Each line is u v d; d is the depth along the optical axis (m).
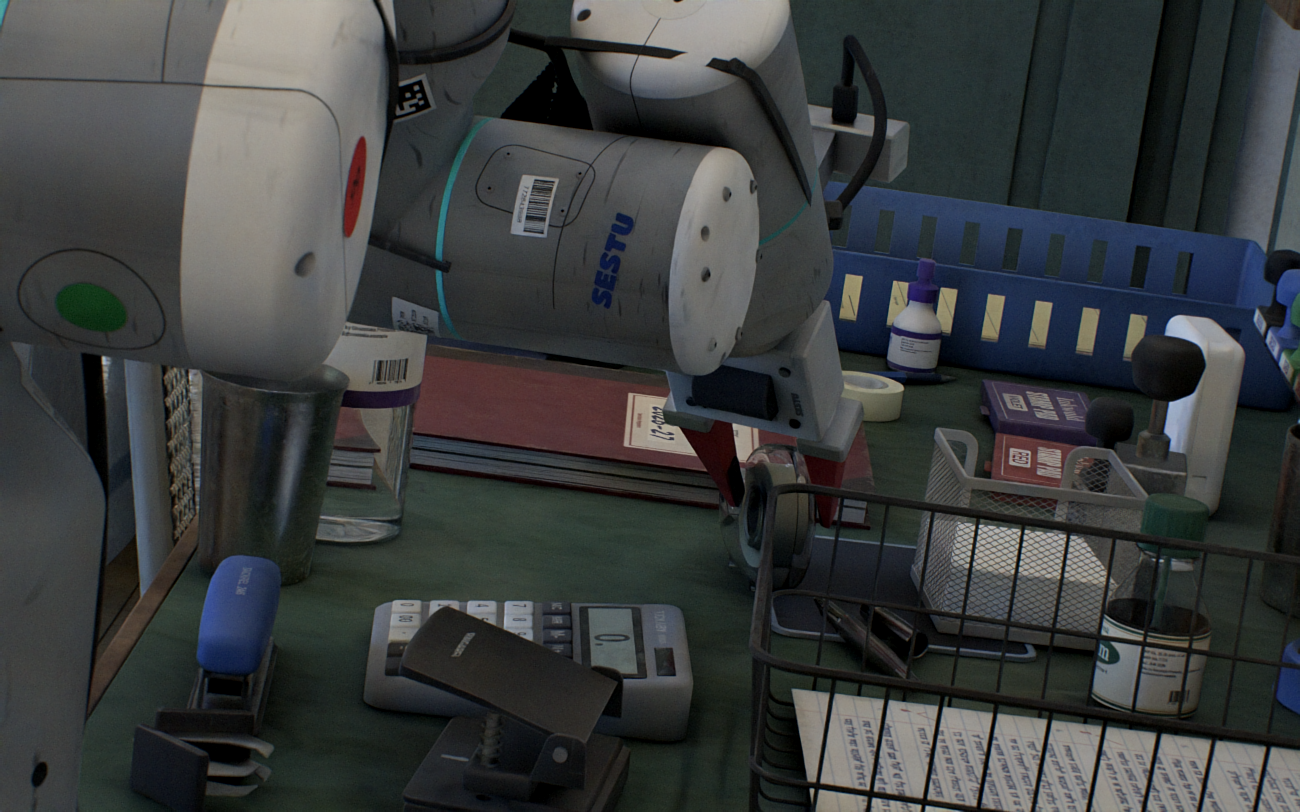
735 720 1.587
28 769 1.003
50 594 0.992
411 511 1.848
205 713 1.418
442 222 1.453
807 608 1.764
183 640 1.591
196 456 2.061
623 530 1.868
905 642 1.707
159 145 0.924
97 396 1.057
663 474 1.934
